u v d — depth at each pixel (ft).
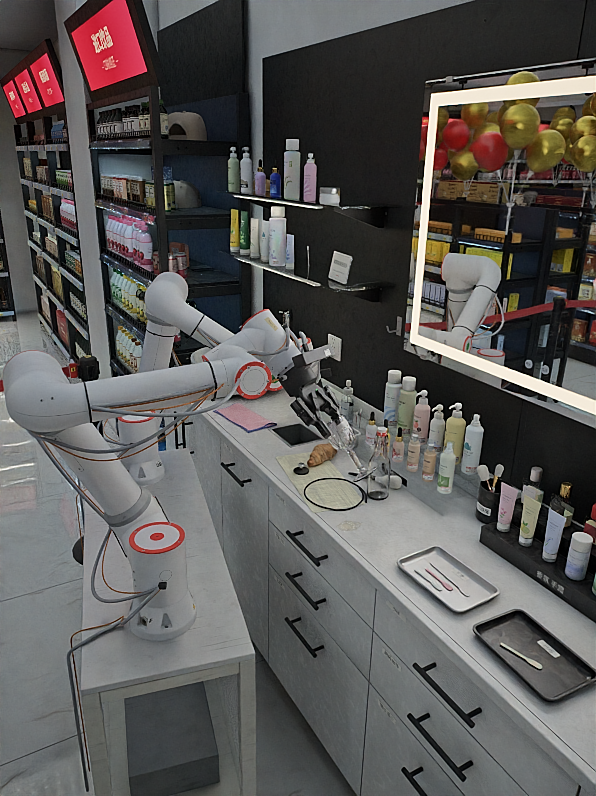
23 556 9.295
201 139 9.046
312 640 5.843
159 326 6.345
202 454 7.814
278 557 6.231
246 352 4.257
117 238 10.993
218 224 8.962
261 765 6.175
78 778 6.006
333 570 5.249
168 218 8.660
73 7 10.662
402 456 5.971
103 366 13.413
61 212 15.579
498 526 4.908
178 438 8.624
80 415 3.669
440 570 4.624
